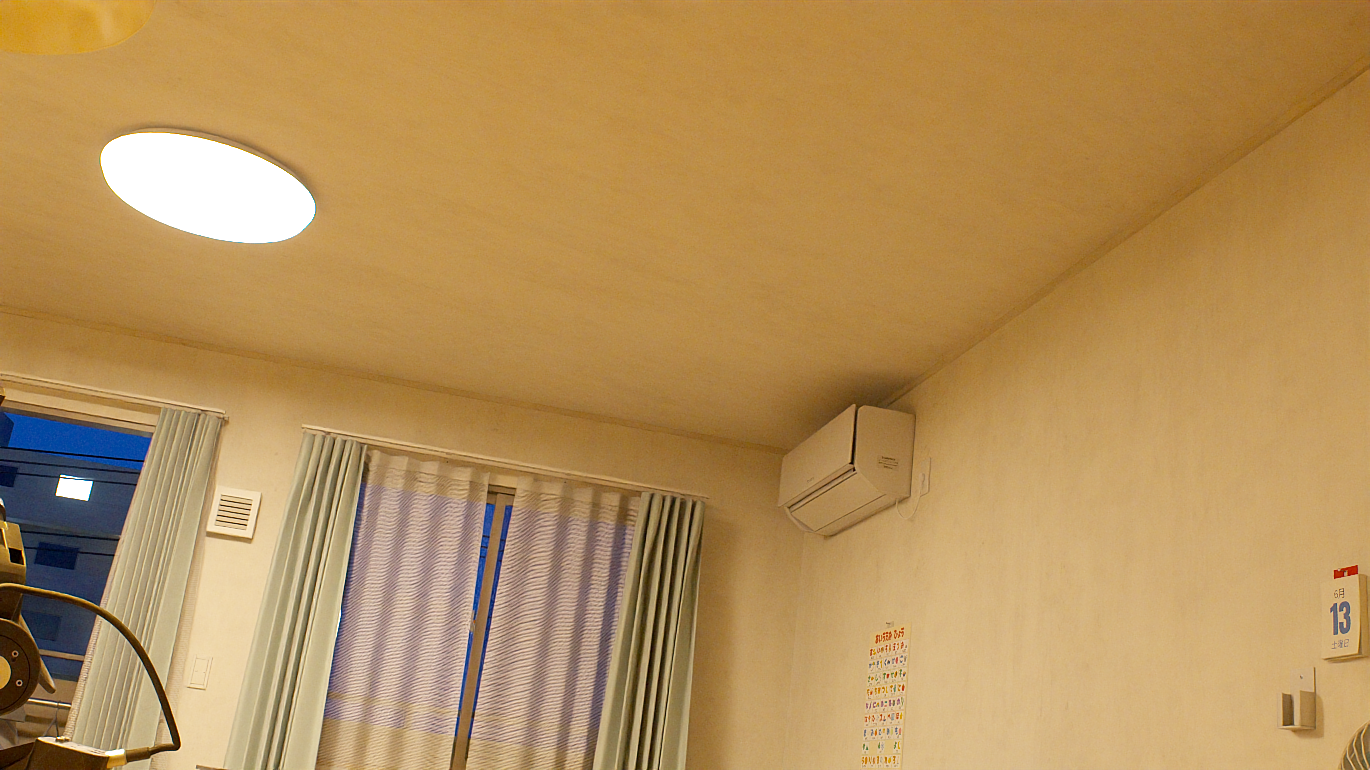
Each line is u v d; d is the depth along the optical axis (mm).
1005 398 3744
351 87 3002
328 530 4795
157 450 4720
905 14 2483
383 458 5038
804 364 4457
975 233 3344
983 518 3739
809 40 2606
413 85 2962
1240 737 2428
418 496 5054
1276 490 2464
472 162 3299
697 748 5064
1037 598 3329
